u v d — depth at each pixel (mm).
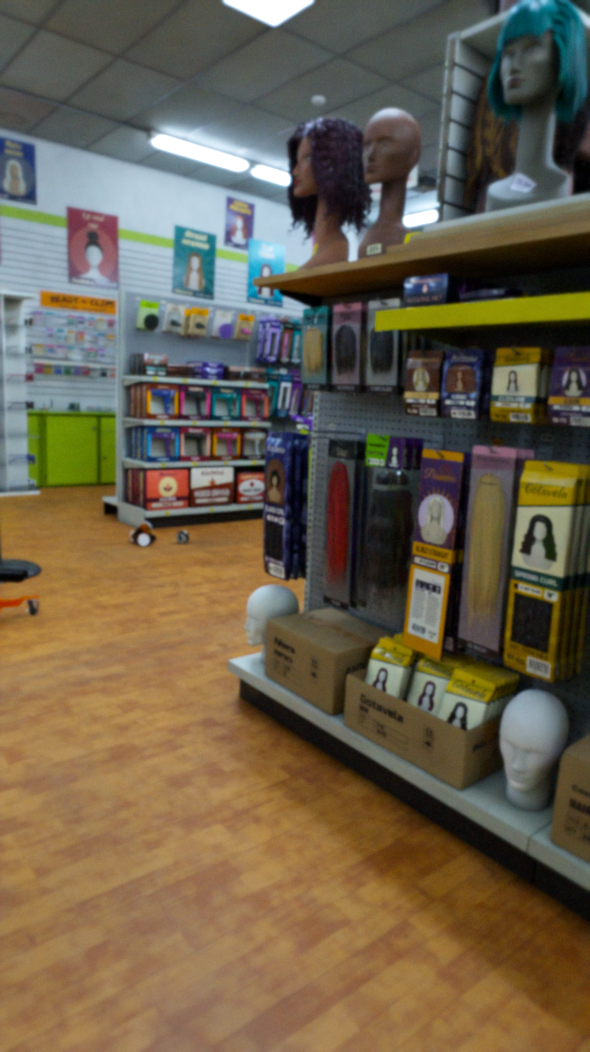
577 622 1566
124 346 5363
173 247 8105
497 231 1485
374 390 1994
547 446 1745
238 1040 1137
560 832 1449
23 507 6036
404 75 5280
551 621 1525
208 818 1742
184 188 8061
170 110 6128
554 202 1402
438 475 1738
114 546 4713
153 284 8030
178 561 4385
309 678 2088
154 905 1434
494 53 1985
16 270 7045
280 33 4748
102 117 6337
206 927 1381
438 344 1994
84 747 2056
